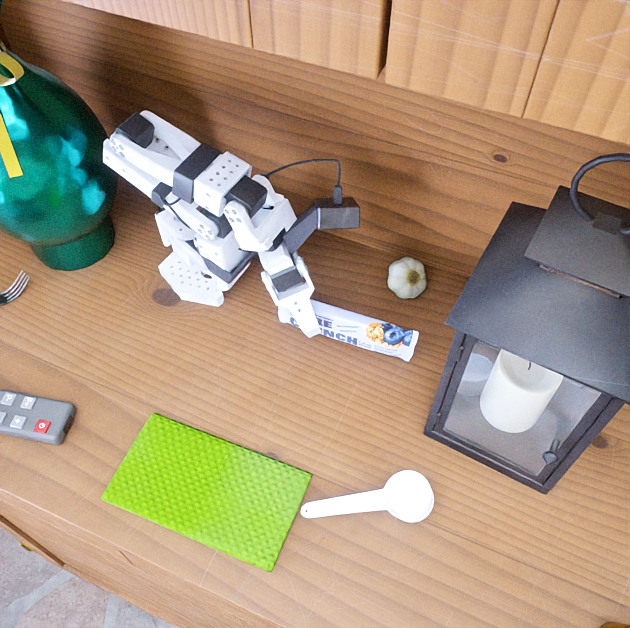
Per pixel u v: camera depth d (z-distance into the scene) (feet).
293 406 2.212
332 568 1.898
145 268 2.579
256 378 2.278
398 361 2.315
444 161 2.139
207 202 1.988
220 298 2.440
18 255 2.624
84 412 2.204
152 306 2.467
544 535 1.950
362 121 2.152
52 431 2.096
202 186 1.946
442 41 0.816
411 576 1.883
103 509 2.006
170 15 0.965
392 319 2.424
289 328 2.403
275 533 1.938
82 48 2.438
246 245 2.060
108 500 2.001
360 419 2.181
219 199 1.943
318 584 1.872
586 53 0.754
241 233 2.023
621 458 2.093
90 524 1.979
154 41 2.261
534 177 2.039
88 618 4.515
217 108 2.387
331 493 2.031
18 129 1.997
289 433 2.153
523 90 0.822
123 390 2.253
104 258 2.611
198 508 1.984
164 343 2.367
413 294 2.427
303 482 2.034
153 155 2.005
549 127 1.882
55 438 2.088
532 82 0.811
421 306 2.459
